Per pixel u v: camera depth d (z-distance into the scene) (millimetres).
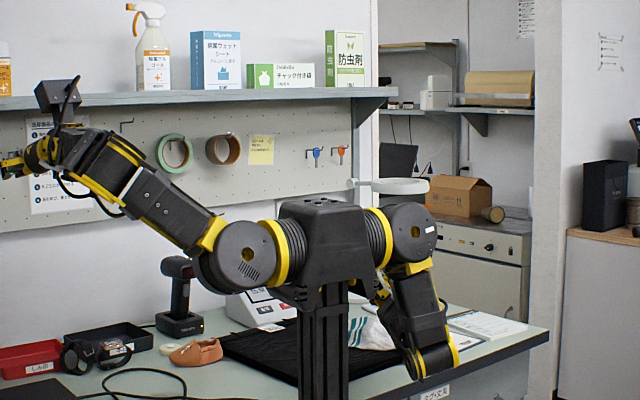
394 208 1250
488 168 4171
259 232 1105
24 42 1680
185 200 1066
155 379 1551
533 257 3207
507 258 3382
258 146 2080
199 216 1074
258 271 1092
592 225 3041
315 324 1186
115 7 1814
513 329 1813
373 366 1576
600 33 3187
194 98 1747
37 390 1464
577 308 3108
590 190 3031
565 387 3182
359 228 1177
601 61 3205
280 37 2132
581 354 3106
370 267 1196
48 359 1646
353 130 2281
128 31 1843
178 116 1919
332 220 1148
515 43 3941
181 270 1782
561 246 3130
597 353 3043
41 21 1700
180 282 1814
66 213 1755
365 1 2317
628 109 3396
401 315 1277
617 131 3346
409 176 4074
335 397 1219
